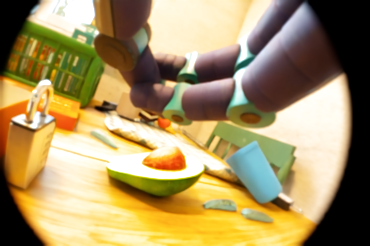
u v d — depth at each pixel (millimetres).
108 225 105
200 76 66
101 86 763
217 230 149
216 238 136
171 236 120
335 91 410
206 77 65
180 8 816
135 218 124
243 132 622
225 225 162
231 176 313
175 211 156
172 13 808
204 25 885
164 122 618
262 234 166
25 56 330
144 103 65
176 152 170
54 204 100
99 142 251
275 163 457
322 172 386
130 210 131
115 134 330
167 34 823
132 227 113
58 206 100
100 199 128
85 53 386
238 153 273
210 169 313
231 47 58
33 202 91
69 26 768
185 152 428
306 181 418
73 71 421
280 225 204
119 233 103
